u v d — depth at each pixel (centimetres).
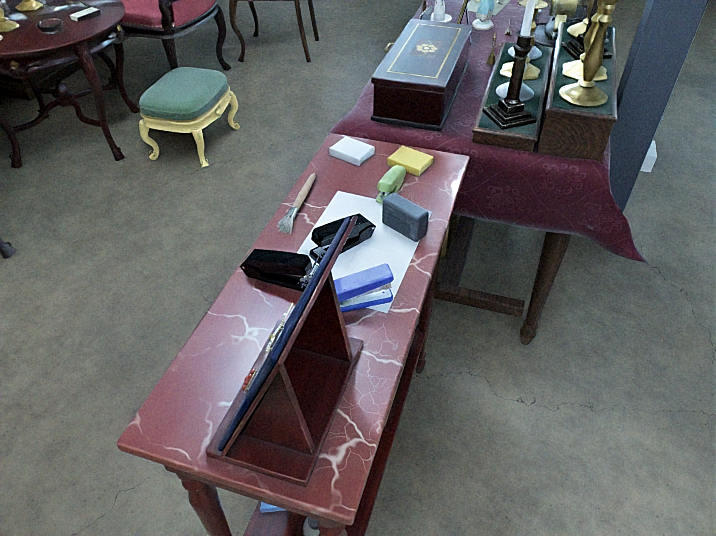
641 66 186.1
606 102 131.0
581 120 129.1
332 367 85.5
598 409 173.1
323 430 77.8
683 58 180.7
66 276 216.0
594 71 127.1
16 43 226.8
